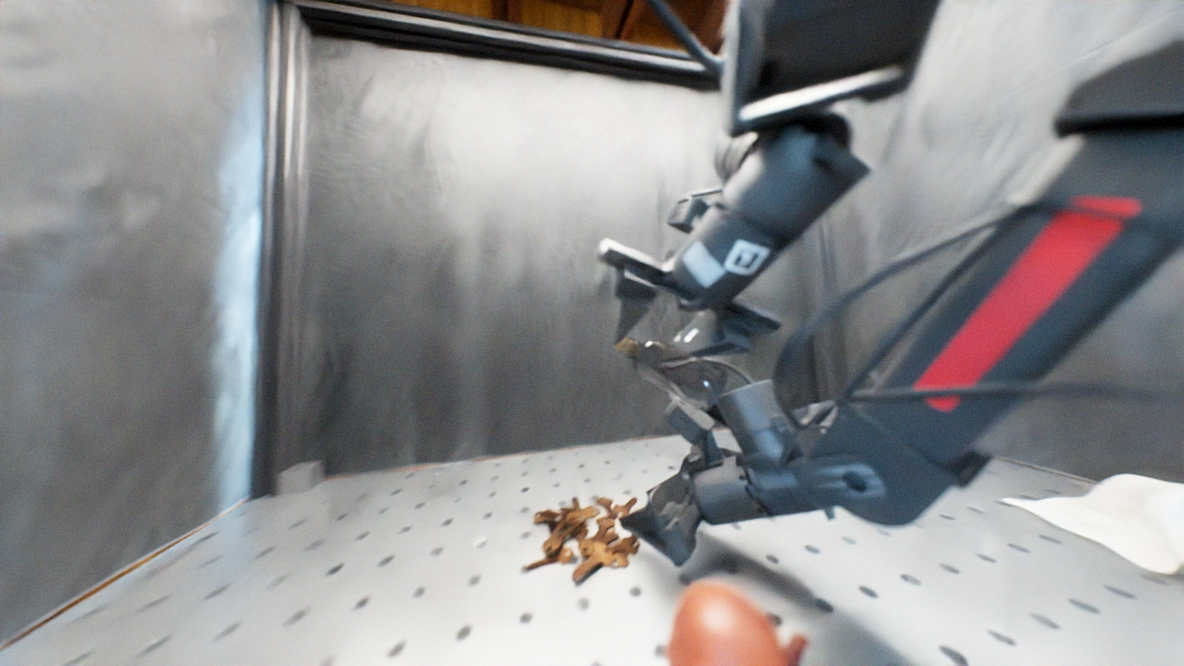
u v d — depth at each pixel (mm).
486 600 256
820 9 105
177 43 367
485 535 339
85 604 269
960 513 342
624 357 619
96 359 291
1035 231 145
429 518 375
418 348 544
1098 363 383
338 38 557
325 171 535
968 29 487
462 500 413
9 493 238
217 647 226
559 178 623
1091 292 132
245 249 451
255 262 469
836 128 169
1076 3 392
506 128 608
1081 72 390
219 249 409
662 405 626
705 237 191
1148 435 354
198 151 387
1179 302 336
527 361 579
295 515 394
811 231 723
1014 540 298
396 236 550
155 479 336
